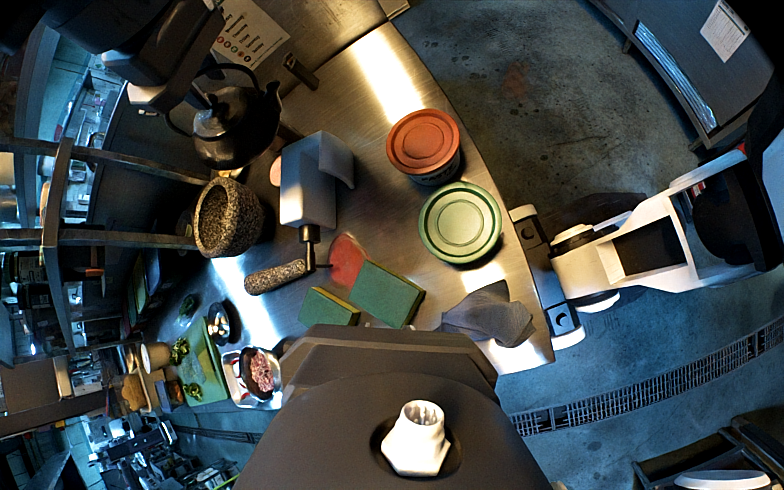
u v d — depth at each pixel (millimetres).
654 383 799
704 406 594
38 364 942
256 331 550
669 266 255
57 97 1232
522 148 912
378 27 324
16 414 636
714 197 139
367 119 366
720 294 539
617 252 360
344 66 369
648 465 743
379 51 333
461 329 335
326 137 308
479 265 323
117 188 451
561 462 973
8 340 428
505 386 1087
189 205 673
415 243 360
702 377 613
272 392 513
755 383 408
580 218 731
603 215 686
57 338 604
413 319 376
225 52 286
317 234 378
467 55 915
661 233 253
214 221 472
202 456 2967
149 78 98
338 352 111
